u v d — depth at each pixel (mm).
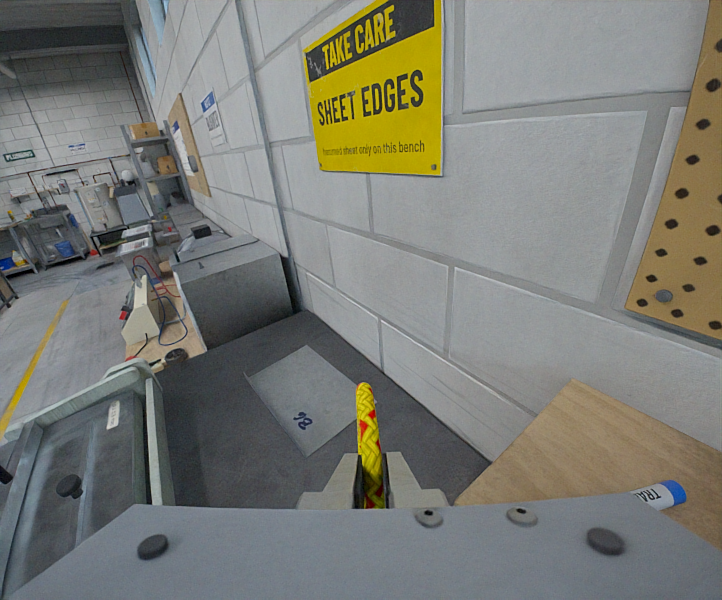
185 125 1979
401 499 82
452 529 61
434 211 449
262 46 723
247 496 505
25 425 552
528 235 341
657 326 263
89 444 533
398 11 369
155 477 463
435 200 440
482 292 425
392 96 430
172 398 740
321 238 818
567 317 334
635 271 264
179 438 628
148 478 550
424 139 411
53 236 5287
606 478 228
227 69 985
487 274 409
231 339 1028
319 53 536
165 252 1885
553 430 274
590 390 307
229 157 1344
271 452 578
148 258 1773
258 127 923
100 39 3948
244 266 968
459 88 349
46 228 5190
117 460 509
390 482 100
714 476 210
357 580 50
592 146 260
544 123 287
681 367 255
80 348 2558
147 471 563
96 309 3264
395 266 580
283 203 969
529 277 358
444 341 535
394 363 712
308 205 813
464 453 530
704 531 181
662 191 229
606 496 66
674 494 194
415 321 587
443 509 69
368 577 51
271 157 897
